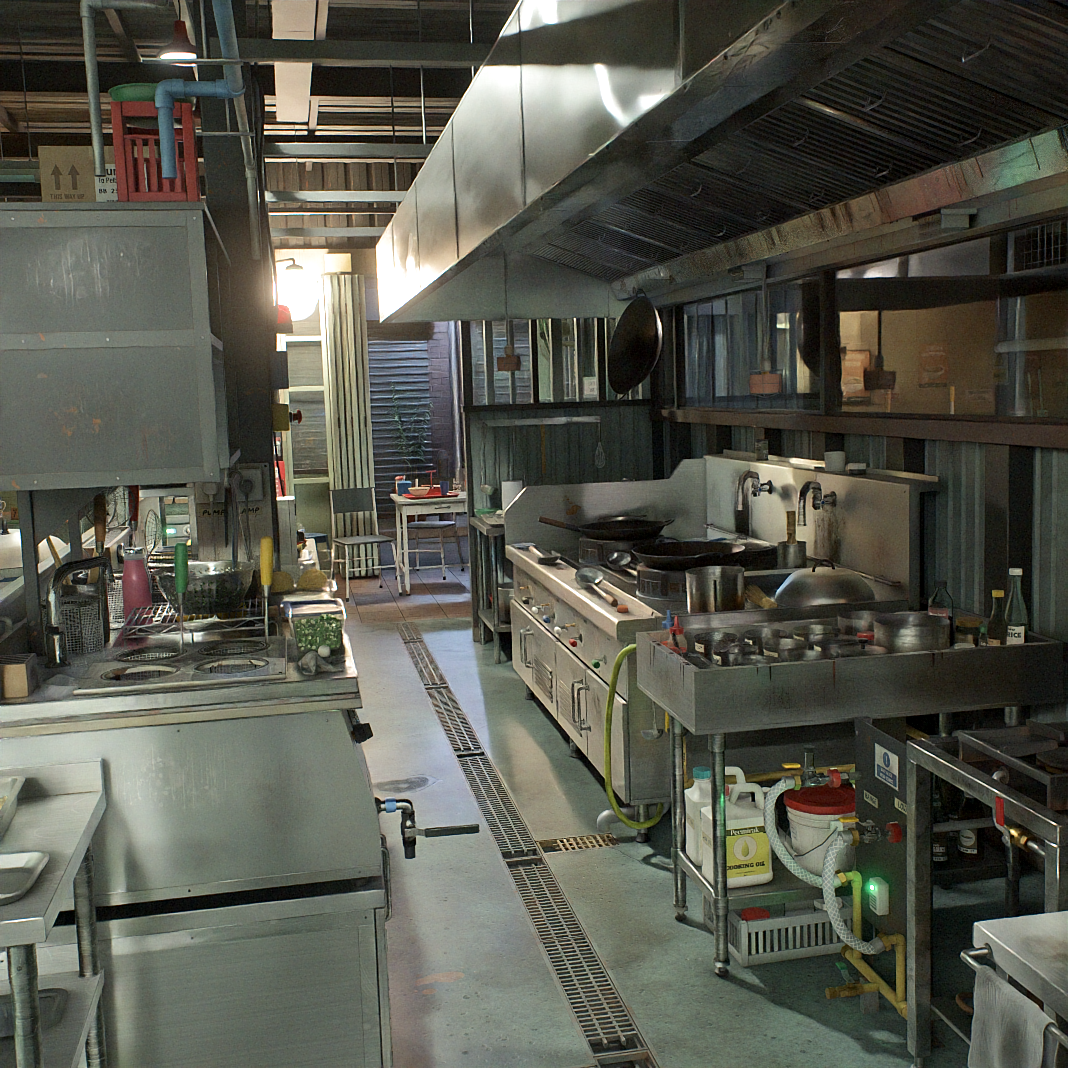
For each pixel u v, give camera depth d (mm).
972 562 4419
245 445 3523
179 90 2279
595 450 7860
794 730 4361
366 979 2594
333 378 10447
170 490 4537
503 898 3904
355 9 6450
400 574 10293
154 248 2372
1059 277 7692
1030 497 4032
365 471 10597
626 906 3813
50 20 6451
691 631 3688
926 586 4769
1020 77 2974
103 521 2915
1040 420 3880
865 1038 3015
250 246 3467
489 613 7613
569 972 3412
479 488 7751
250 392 3510
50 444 2373
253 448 3528
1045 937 2107
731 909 3331
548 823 4556
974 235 4145
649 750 4261
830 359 5380
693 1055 2963
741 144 4132
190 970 2522
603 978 3362
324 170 10629
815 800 3453
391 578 10641
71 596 3005
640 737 4249
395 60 3439
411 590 9965
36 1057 1870
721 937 3327
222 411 2857
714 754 3271
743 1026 3087
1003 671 3328
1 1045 2148
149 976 2506
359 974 2592
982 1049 2052
